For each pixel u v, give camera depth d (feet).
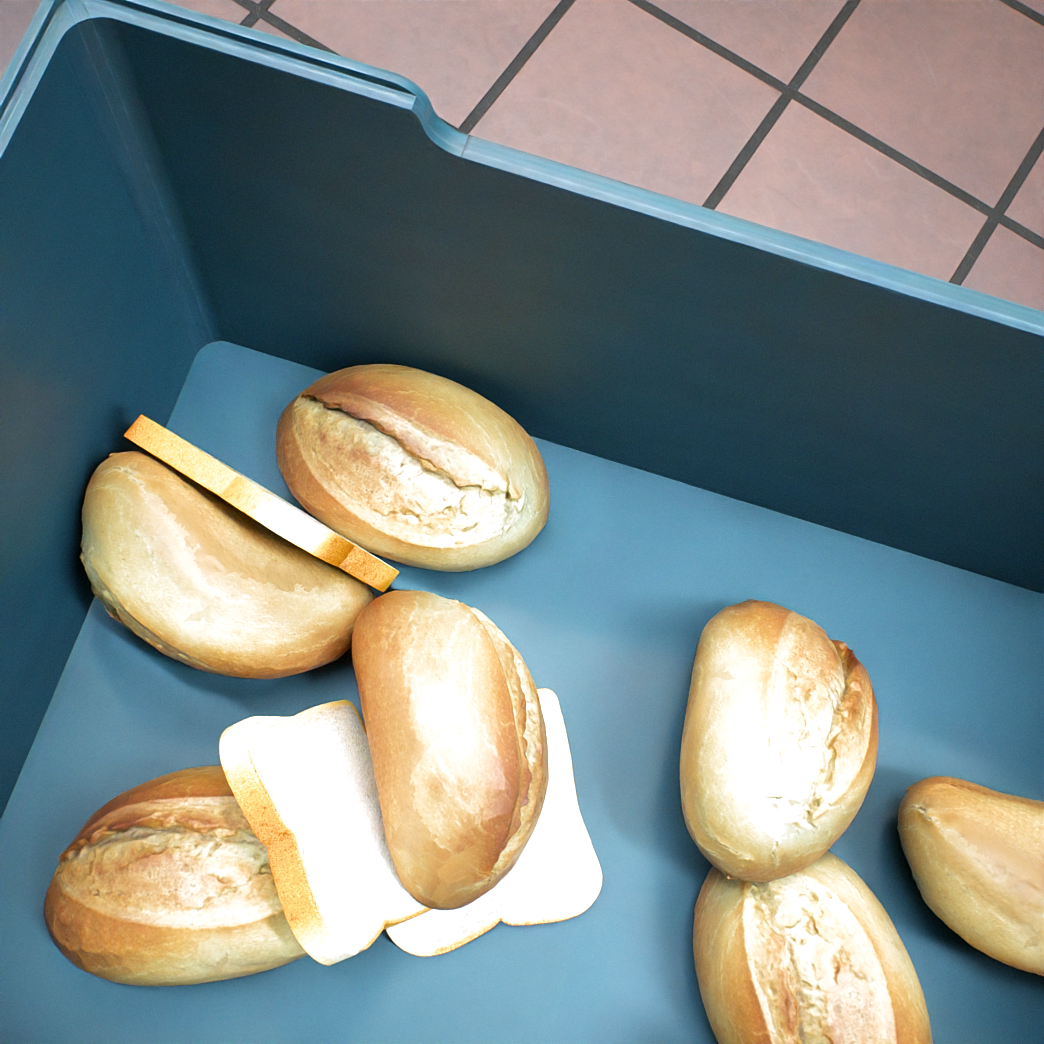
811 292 1.585
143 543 1.844
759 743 1.825
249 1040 1.990
